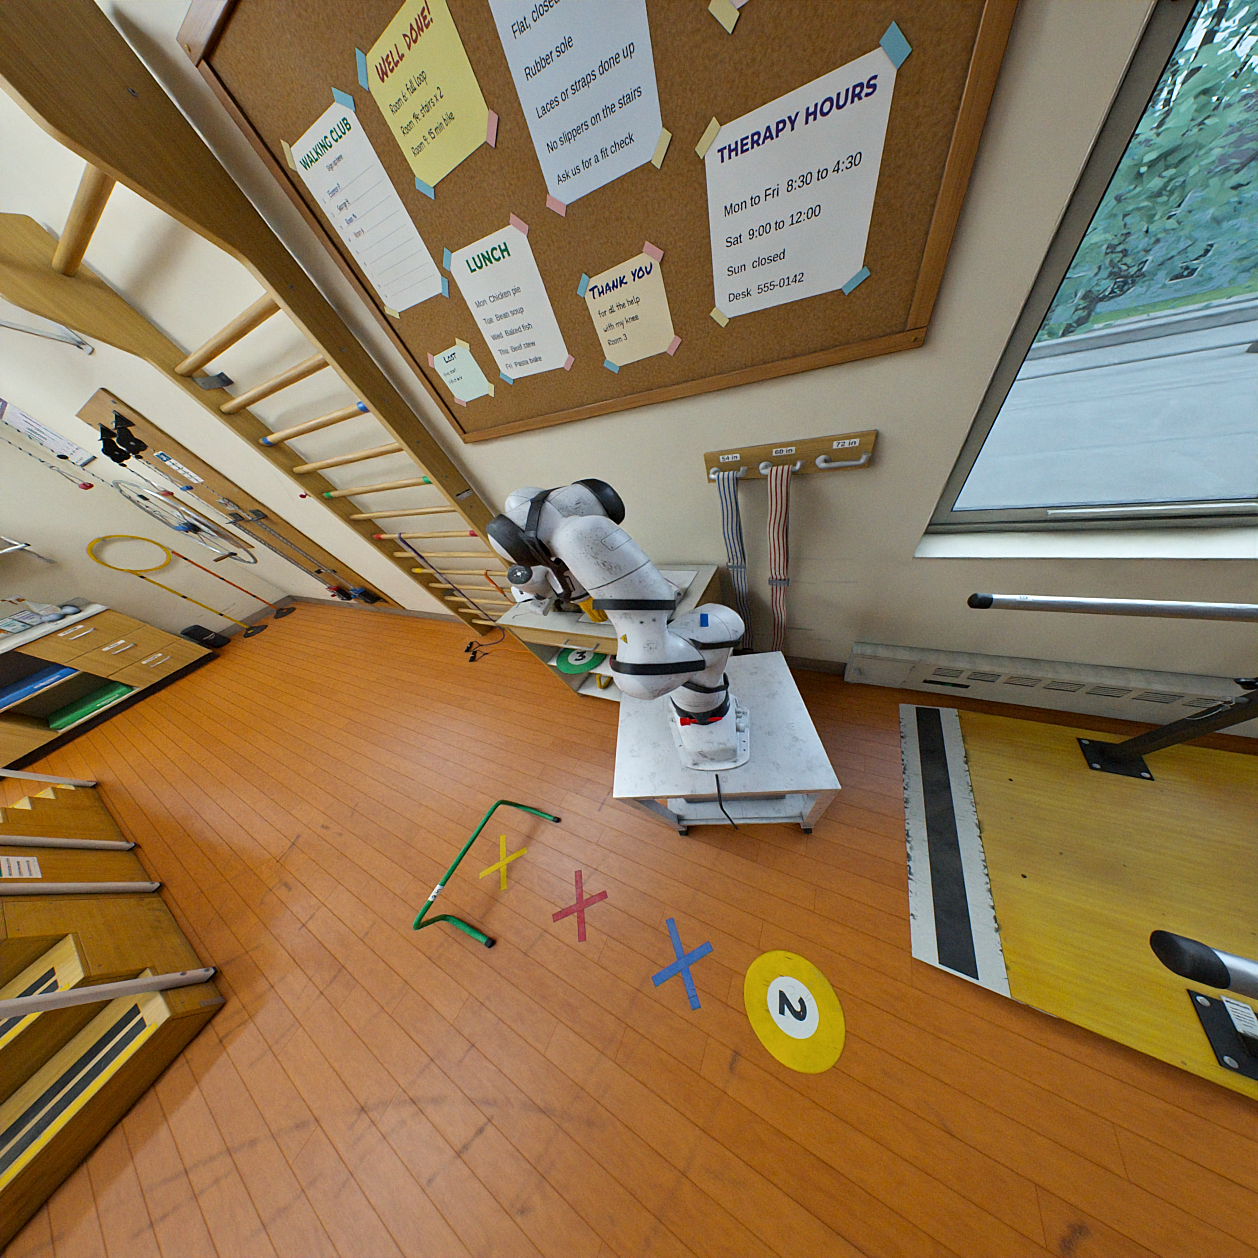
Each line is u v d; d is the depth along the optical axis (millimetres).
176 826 1760
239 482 1974
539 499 483
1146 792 987
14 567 2612
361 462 1443
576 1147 767
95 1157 922
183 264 958
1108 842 926
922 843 1031
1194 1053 672
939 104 430
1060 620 985
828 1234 635
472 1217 730
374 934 1181
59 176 869
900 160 470
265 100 625
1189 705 1038
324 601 3660
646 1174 723
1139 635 944
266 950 1218
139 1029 1009
